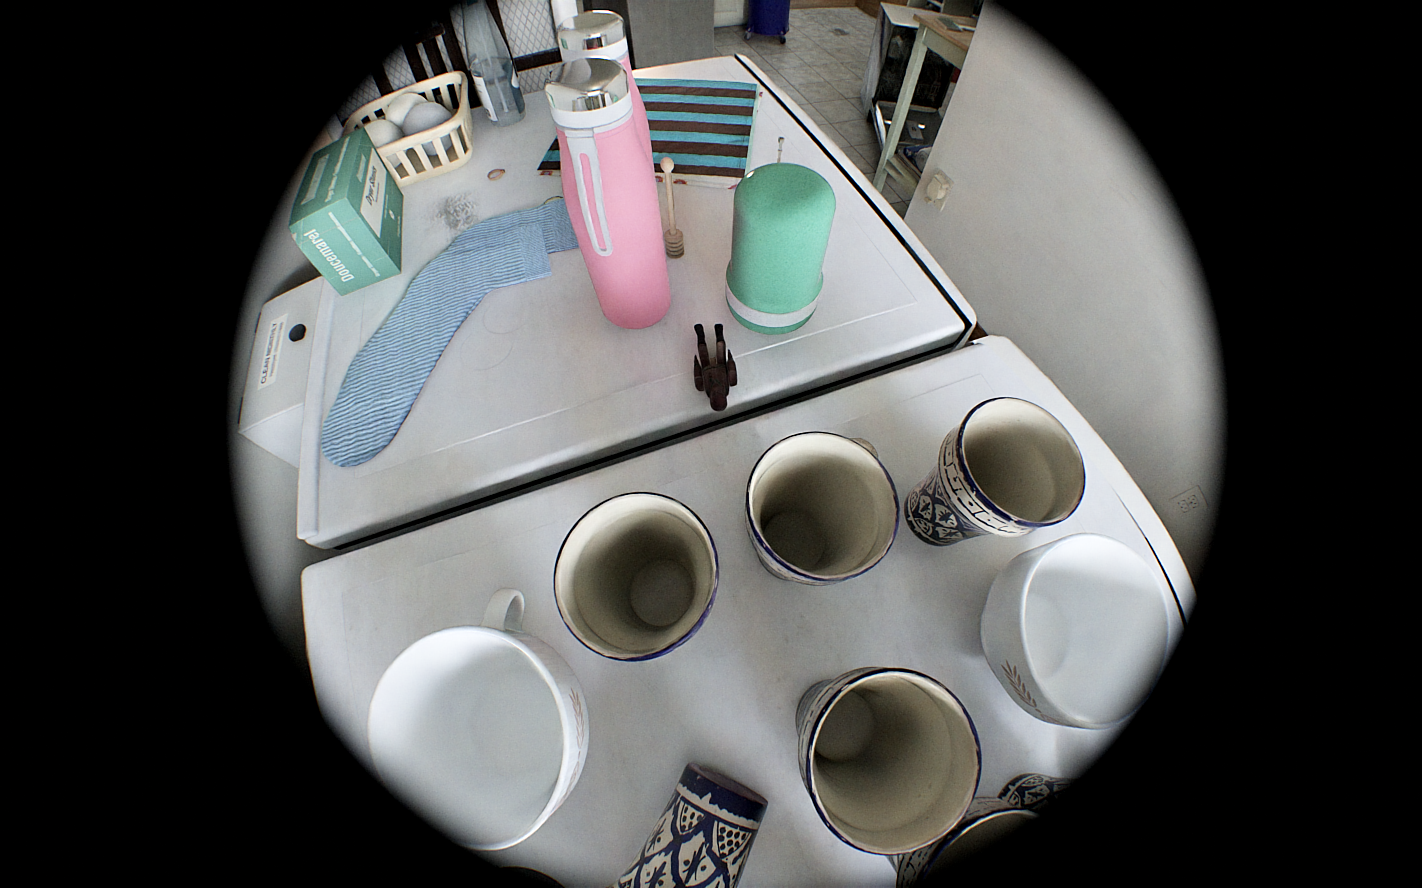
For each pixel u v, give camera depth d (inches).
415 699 9.10
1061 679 10.82
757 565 12.70
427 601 11.98
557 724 10.49
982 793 9.89
